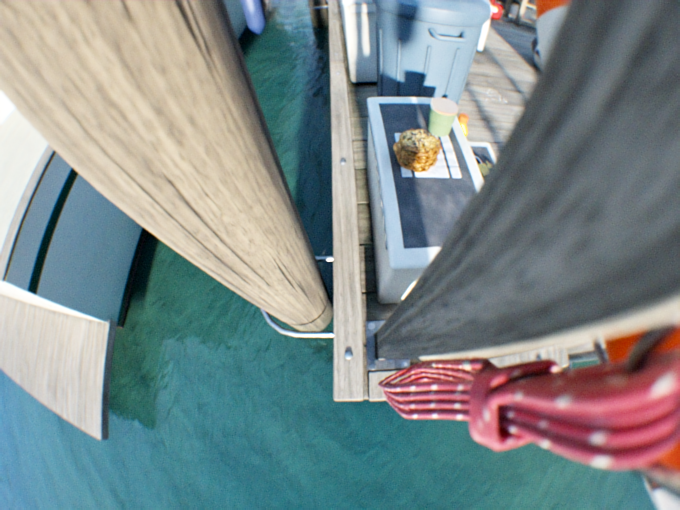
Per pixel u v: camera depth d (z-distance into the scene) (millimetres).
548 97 62
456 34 658
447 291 186
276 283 561
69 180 741
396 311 424
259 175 330
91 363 1064
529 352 653
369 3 960
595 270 50
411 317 310
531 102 72
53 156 626
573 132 54
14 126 966
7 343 1149
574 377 88
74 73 106
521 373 131
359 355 736
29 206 549
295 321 954
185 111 192
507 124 1240
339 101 1235
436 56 753
